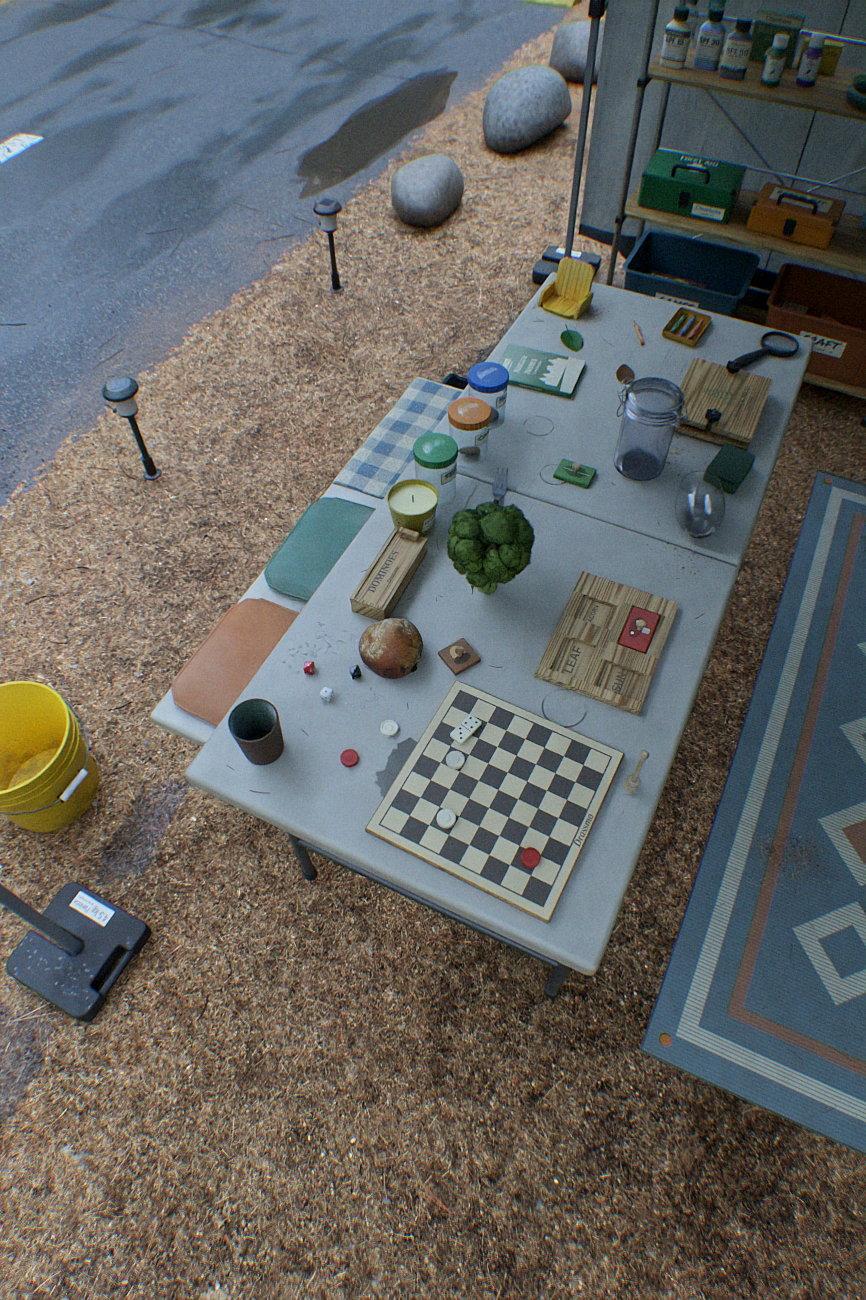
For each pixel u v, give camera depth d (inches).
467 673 50.46
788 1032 63.99
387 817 44.50
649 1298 54.07
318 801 45.58
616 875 42.89
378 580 53.19
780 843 73.39
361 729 48.24
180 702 62.42
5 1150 59.64
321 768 46.77
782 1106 60.91
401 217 137.57
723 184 96.12
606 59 104.27
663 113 101.63
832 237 96.37
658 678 50.08
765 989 65.99
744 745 79.37
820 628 87.45
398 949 68.54
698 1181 58.21
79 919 68.15
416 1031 64.72
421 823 44.28
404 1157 59.49
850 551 93.90
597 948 40.70
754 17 93.78
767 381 64.65
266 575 69.72
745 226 98.53
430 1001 66.06
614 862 43.31
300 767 46.82
